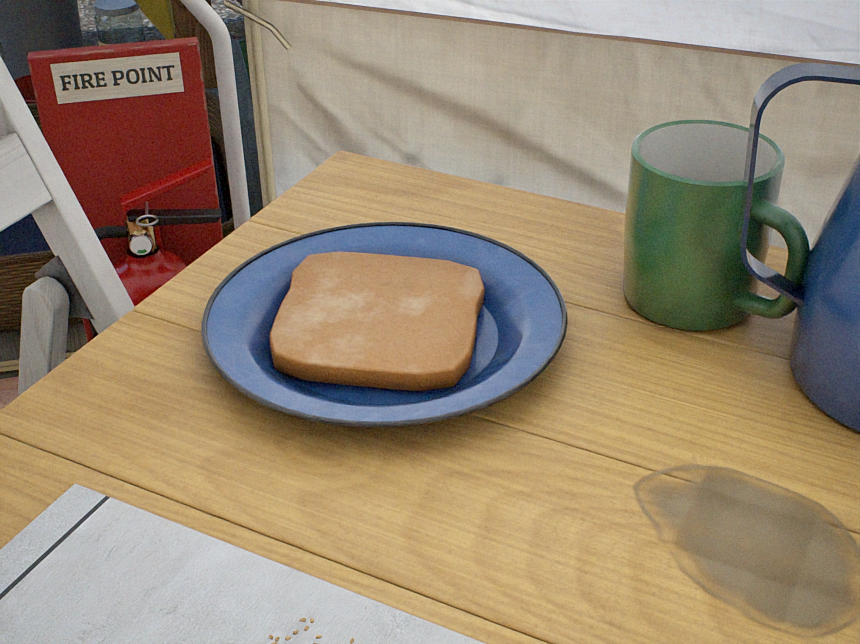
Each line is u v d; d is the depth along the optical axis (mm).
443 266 678
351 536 520
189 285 699
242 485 549
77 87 1379
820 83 1343
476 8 1401
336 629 474
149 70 1388
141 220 1387
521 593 490
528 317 640
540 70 1464
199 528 525
